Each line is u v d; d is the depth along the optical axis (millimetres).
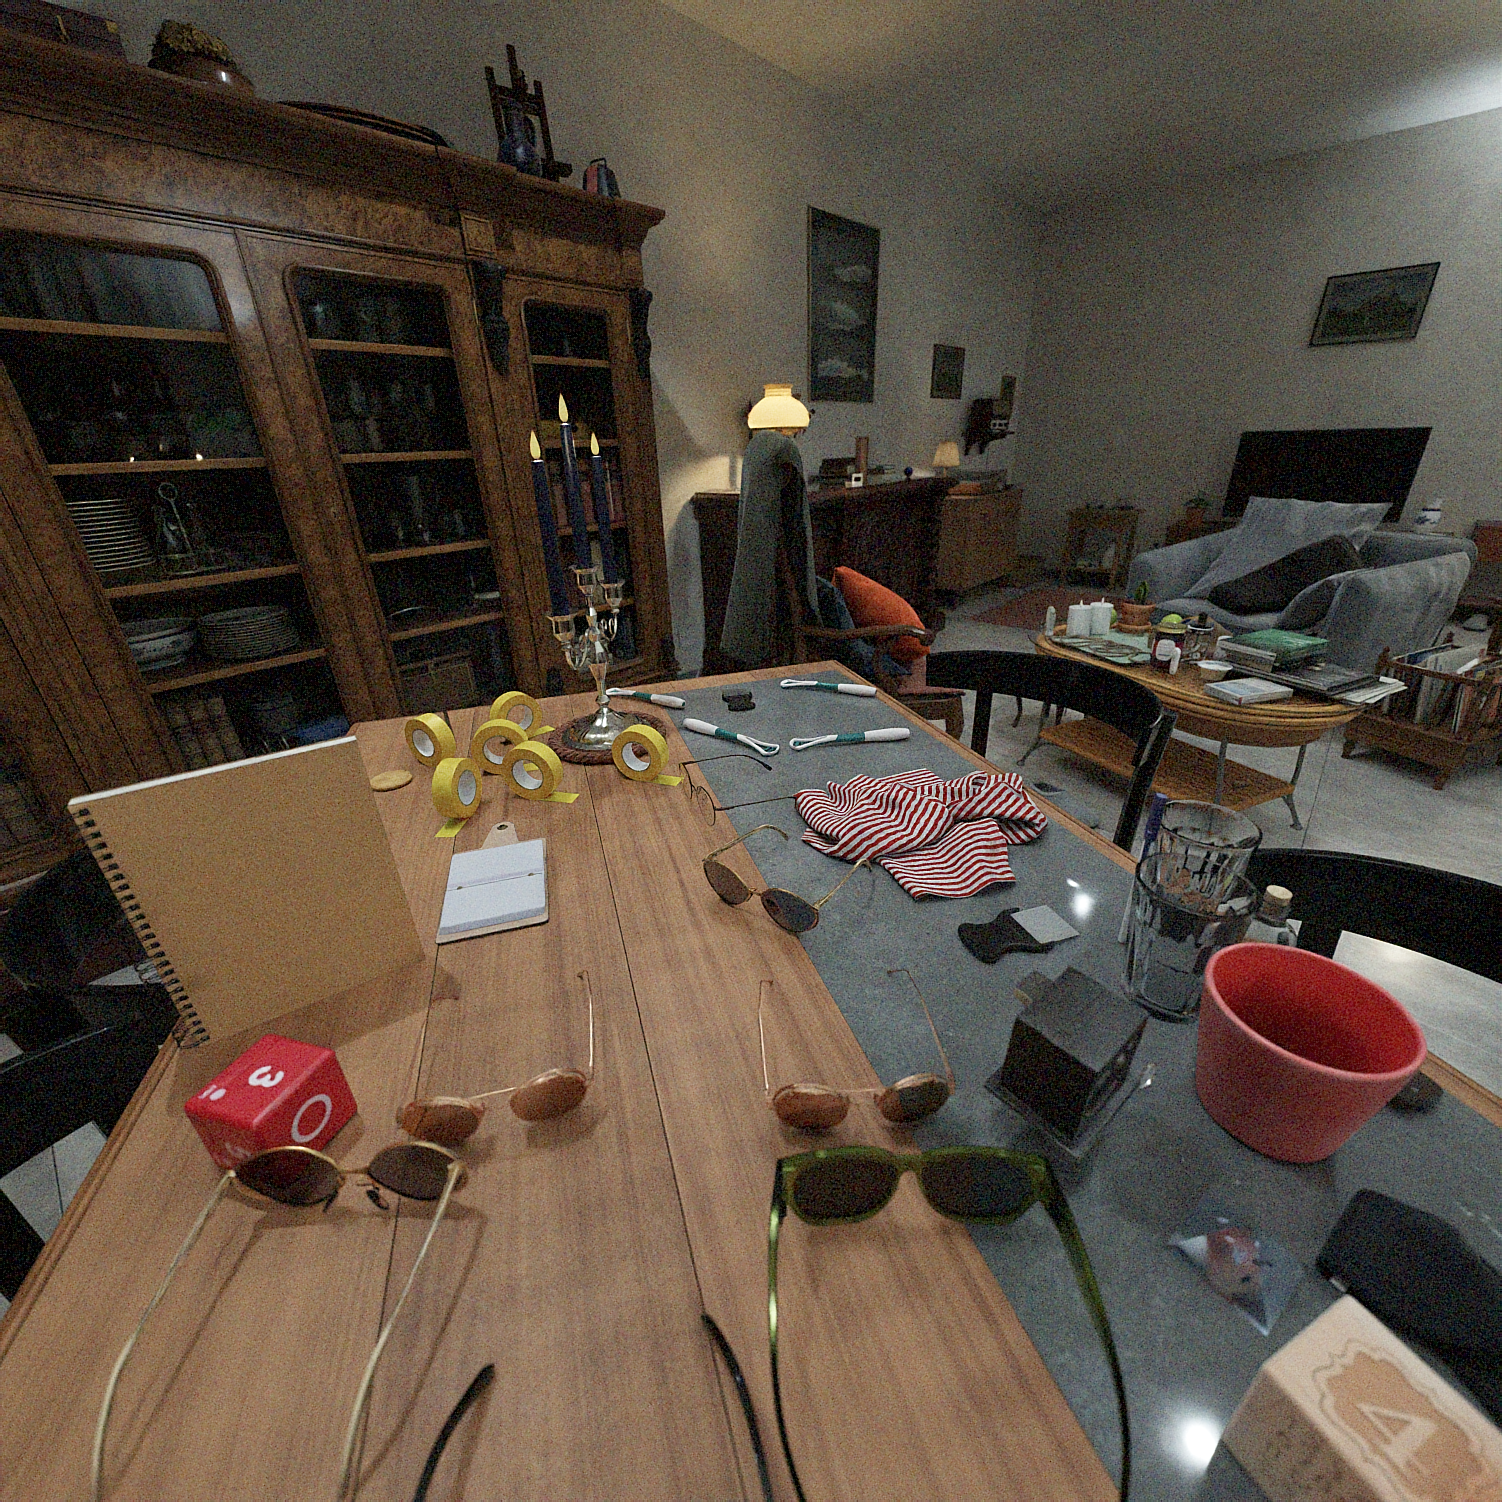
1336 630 2523
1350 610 2480
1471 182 3702
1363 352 4194
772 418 2923
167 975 487
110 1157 437
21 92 1210
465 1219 395
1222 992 451
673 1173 428
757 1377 324
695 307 2968
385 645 1932
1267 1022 459
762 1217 391
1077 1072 365
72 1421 317
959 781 816
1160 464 5095
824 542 3244
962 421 4971
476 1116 427
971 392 4957
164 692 1932
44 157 1258
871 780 862
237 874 491
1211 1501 281
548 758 840
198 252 1436
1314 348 4333
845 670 1309
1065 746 2399
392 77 1972
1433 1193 391
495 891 673
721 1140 435
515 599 2203
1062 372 5319
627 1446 303
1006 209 4653
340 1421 314
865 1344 335
